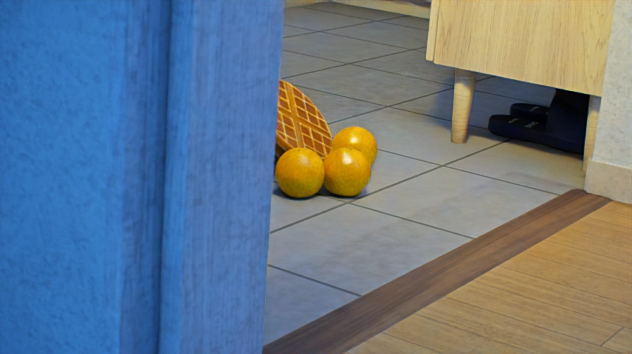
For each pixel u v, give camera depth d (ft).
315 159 6.030
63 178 3.117
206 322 3.048
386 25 11.359
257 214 3.126
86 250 3.121
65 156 3.095
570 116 7.366
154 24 2.741
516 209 6.171
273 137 3.107
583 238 5.807
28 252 3.258
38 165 3.163
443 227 5.811
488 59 7.001
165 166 2.880
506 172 6.819
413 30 11.200
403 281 5.063
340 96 8.353
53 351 3.280
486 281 5.164
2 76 3.175
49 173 3.144
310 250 5.371
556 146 7.393
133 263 2.871
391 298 4.874
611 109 6.376
